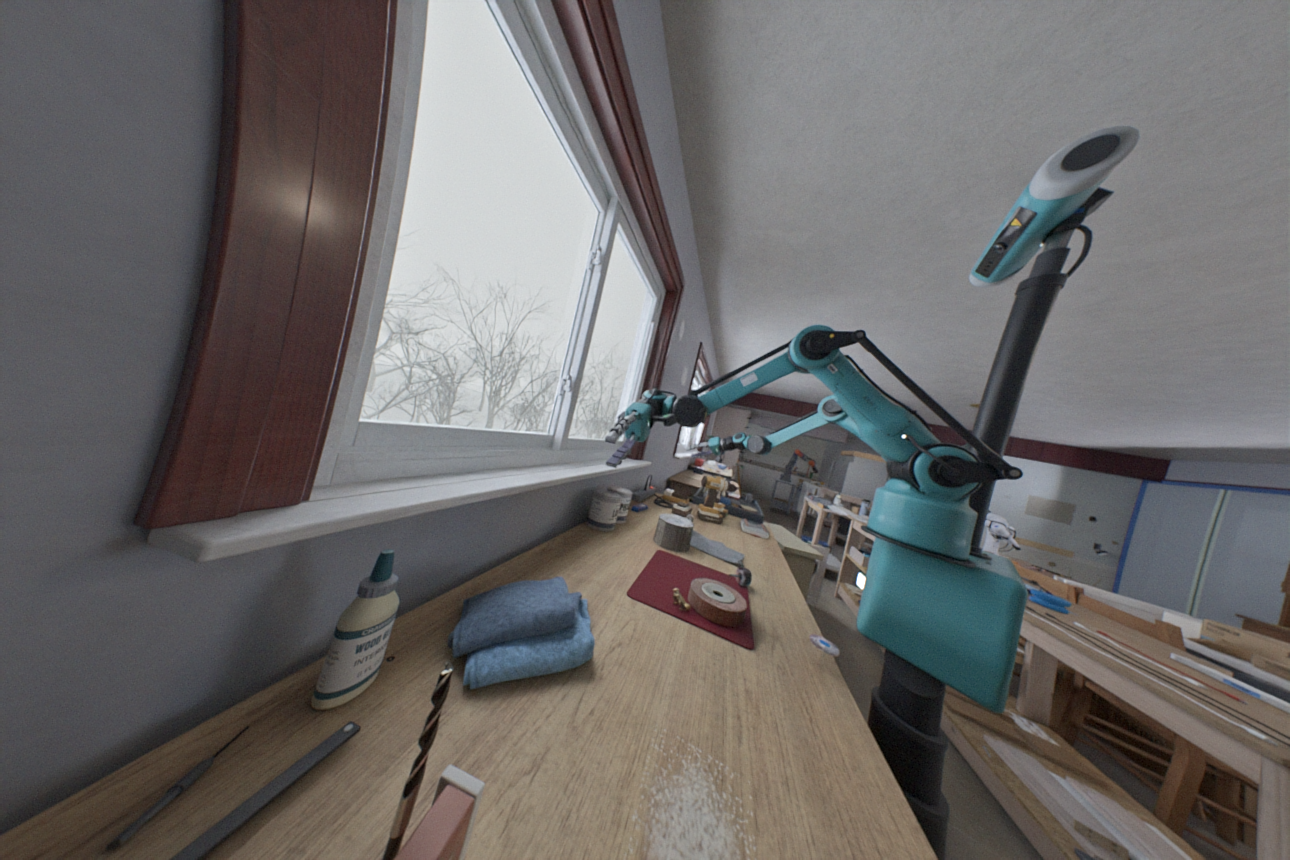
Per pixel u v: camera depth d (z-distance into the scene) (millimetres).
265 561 392
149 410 304
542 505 924
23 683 304
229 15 305
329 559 448
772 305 2415
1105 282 1620
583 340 1057
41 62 259
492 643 470
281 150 324
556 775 361
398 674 434
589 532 1068
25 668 302
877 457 5452
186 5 295
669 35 988
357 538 472
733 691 534
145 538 321
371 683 417
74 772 339
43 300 266
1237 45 909
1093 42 898
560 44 699
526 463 894
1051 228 738
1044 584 2148
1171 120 1033
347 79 363
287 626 429
